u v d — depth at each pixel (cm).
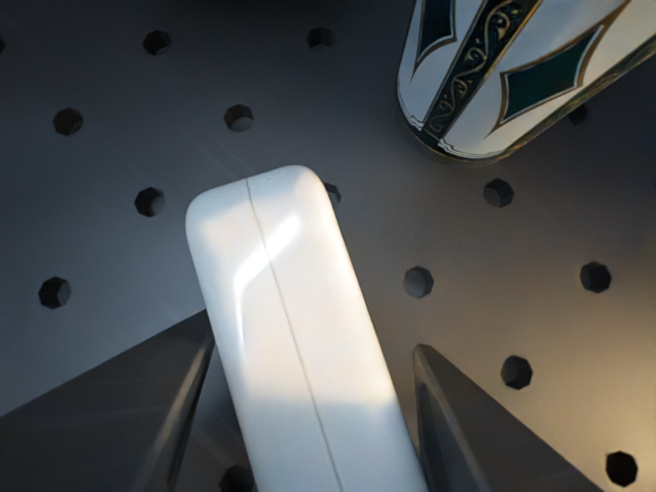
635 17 7.6
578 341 15.9
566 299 16.1
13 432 5.2
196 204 8.2
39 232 16.3
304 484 7.1
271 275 7.7
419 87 13.4
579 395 15.6
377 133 17.2
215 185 16.7
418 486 7.3
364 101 17.4
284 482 7.1
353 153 17.0
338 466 7.1
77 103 17.2
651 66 17.9
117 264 16.1
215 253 7.7
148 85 17.4
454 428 7.1
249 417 7.3
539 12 8.1
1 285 15.9
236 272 7.7
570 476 6.4
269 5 18.1
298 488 7.1
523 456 6.6
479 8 9.0
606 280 16.5
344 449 7.2
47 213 16.4
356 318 7.7
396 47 17.8
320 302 7.6
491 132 13.1
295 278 7.7
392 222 16.6
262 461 7.2
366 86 17.5
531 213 16.7
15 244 16.2
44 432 5.3
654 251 16.5
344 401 7.3
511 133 13.1
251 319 7.5
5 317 15.7
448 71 11.4
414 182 16.9
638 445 15.3
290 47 17.8
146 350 7.3
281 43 17.8
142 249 16.2
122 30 17.8
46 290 16.4
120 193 16.6
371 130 17.2
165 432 5.7
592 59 8.9
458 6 9.5
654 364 15.8
